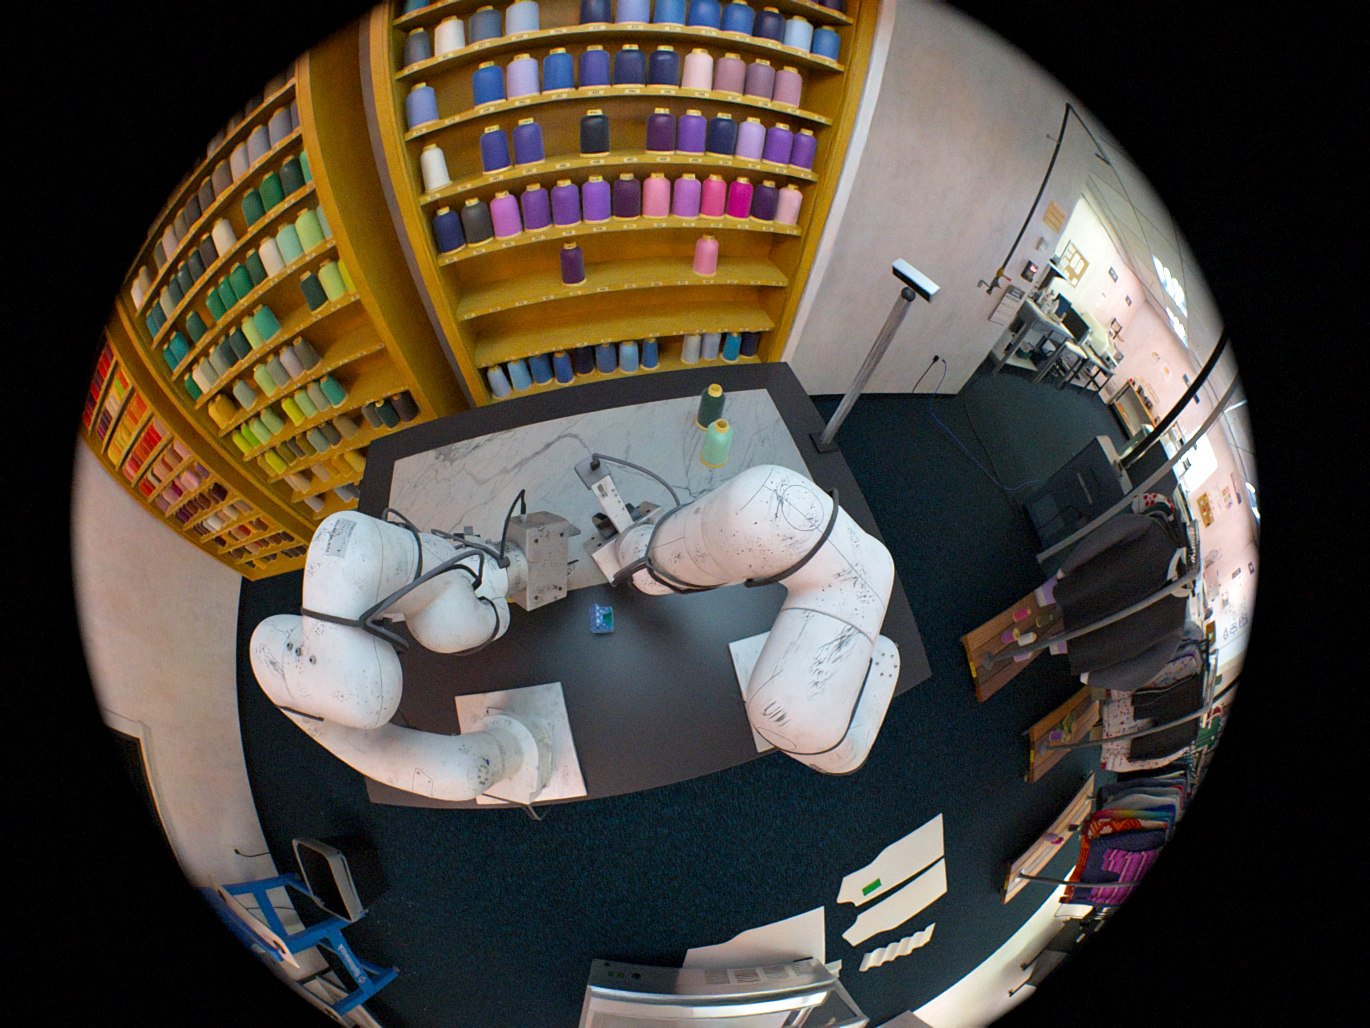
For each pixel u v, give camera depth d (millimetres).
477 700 564
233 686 943
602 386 899
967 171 636
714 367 951
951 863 909
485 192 552
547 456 799
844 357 1715
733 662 625
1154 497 592
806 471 819
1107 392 3084
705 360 1119
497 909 845
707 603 680
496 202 508
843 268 1199
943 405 2174
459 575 336
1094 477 1143
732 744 571
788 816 1122
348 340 697
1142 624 454
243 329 405
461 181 445
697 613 671
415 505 731
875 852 1012
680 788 1175
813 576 238
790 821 1111
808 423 885
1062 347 2083
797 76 304
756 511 232
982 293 1277
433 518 720
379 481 754
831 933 815
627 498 763
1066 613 887
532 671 608
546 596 528
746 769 1213
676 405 880
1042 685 1303
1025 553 1683
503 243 590
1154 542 426
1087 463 1199
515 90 285
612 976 649
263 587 1317
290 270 376
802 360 1699
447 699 568
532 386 1039
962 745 1209
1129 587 549
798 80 314
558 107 404
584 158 469
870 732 325
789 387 938
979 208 794
